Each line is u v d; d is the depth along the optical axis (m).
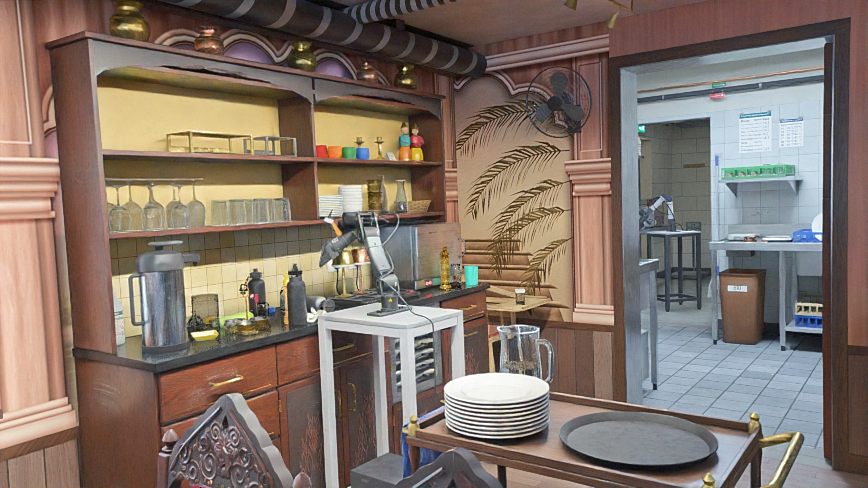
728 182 6.006
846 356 3.244
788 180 5.789
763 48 3.380
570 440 1.640
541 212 4.107
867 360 3.202
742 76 6.337
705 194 10.610
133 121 2.587
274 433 2.529
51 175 2.385
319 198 3.148
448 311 2.616
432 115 3.854
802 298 5.972
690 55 3.537
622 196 3.806
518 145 4.161
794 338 6.138
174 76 2.521
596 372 3.983
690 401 4.432
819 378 4.865
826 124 3.311
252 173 3.041
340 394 2.819
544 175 4.076
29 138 2.328
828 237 3.342
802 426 3.920
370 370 2.959
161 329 2.272
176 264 2.292
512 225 4.230
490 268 4.349
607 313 3.915
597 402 1.894
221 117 2.906
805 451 3.554
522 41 4.091
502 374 1.876
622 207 3.811
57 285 2.405
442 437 1.656
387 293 2.614
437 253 3.595
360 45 3.324
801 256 5.668
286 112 3.126
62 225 2.416
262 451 1.193
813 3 3.213
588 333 3.992
